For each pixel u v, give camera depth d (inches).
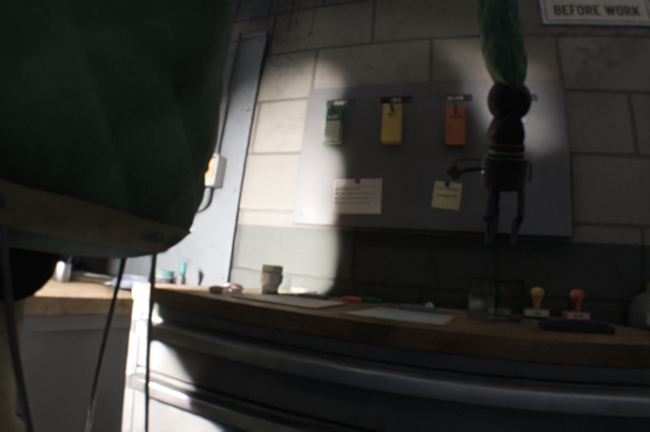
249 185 50.13
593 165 35.76
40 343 26.19
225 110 52.35
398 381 17.50
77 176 9.12
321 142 46.69
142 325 23.61
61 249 10.47
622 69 36.15
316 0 53.07
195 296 23.75
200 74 12.93
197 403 21.03
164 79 11.52
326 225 45.16
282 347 21.18
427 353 18.40
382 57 47.18
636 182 33.74
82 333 30.10
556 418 15.49
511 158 23.22
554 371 16.04
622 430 14.20
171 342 22.52
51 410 26.55
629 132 34.84
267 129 51.00
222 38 13.66
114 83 9.59
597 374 15.25
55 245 9.91
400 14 47.61
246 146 50.70
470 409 17.05
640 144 34.19
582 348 15.66
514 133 22.56
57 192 8.71
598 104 36.60
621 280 32.62
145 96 10.72
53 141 7.96
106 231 10.58
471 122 40.64
